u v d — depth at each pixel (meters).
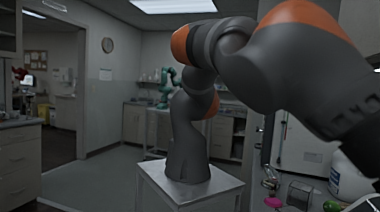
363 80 0.222
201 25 0.526
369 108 0.217
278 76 0.249
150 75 4.463
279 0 1.565
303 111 0.258
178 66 4.352
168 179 0.984
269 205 0.790
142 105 4.017
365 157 0.223
